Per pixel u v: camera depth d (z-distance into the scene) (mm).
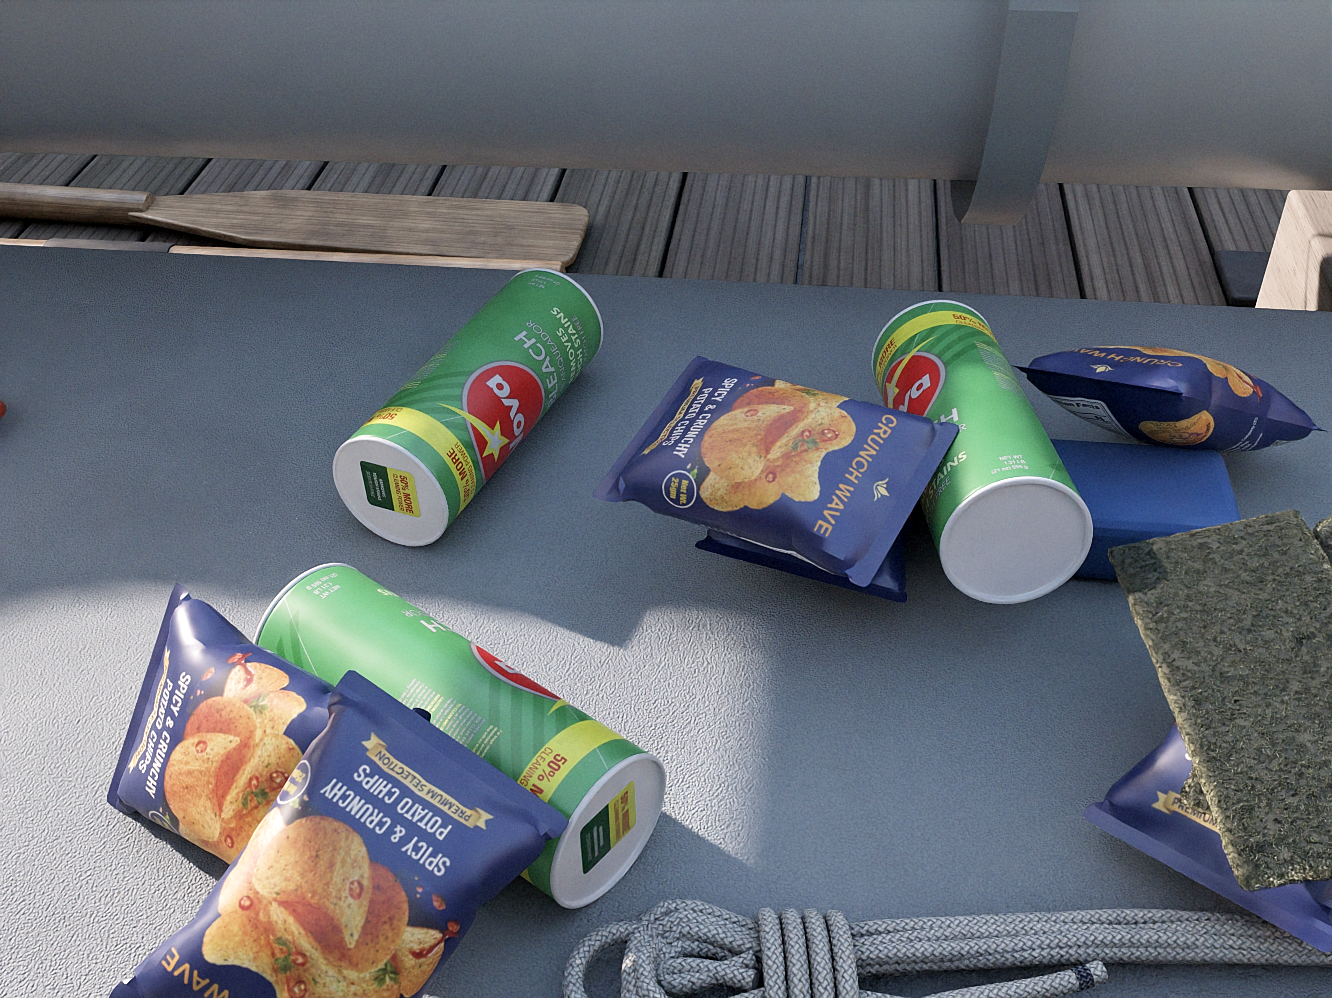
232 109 865
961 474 616
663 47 789
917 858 573
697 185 1681
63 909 561
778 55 785
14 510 755
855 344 866
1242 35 749
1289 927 508
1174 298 1469
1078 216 1608
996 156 800
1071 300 901
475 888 491
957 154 848
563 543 727
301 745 535
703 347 866
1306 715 522
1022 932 523
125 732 633
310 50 813
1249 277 1470
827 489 608
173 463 785
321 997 474
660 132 849
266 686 549
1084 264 1525
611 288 922
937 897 559
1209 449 715
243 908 481
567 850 526
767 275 1517
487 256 1517
